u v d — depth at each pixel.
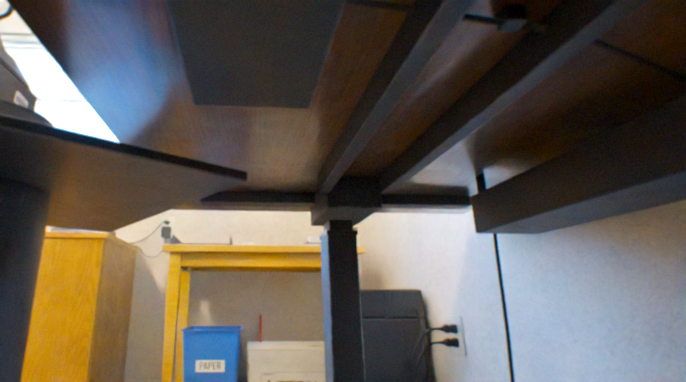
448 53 0.379
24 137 0.315
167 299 1.644
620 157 0.458
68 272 1.561
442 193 0.868
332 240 0.809
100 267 1.575
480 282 1.044
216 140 0.582
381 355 1.272
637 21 0.336
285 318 2.040
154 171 0.397
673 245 0.573
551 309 0.800
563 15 0.307
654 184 0.434
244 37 0.304
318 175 0.721
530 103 0.474
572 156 0.525
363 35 0.353
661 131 0.413
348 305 0.775
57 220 0.637
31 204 0.441
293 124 0.530
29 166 0.382
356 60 0.389
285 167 0.700
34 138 0.317
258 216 2.183
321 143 0.594
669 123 0.405
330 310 0.772
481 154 0.638
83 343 1.492
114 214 0.593
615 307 0.661
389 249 1.717
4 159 0.363
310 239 2.082
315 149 0.617
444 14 0.273
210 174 0.407
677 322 0.566
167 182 0.434
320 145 0.601
